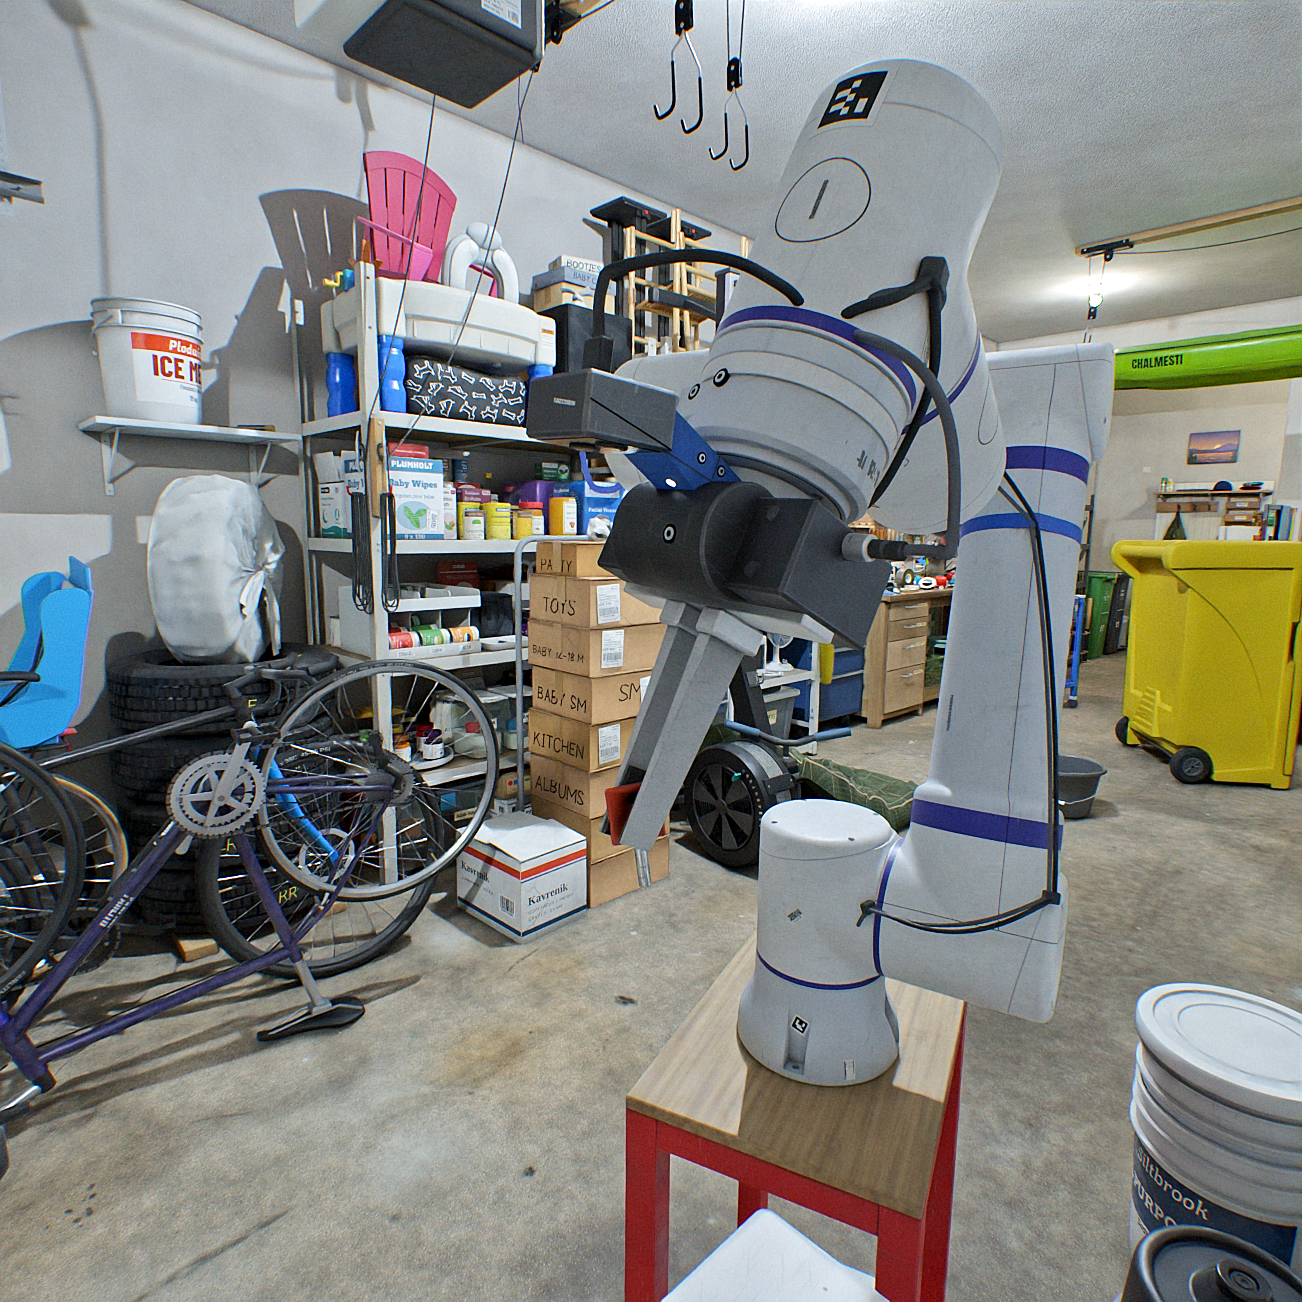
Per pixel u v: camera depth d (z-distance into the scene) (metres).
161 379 2.511
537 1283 1.401
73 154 2.534
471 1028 2.113
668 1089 0.895
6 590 2.538
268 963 1.998
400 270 3.018
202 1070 1.937
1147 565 4.729
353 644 2.998
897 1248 0.760
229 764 1.817
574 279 3.515
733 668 0.357
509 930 2.578
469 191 3.502
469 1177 1.628
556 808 2.878
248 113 2.866
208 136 2.787
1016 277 5.476
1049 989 0.777
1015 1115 1.821
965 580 0.907
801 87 3.167
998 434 0.481
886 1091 0.896
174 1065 1.954
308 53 2.980
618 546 0.352
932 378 0.299
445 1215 1.538
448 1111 1.812
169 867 2.430
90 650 2.713
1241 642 4.146
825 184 0.343
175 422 2.559
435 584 3.260
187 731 2.376
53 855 2.704
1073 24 2.755
